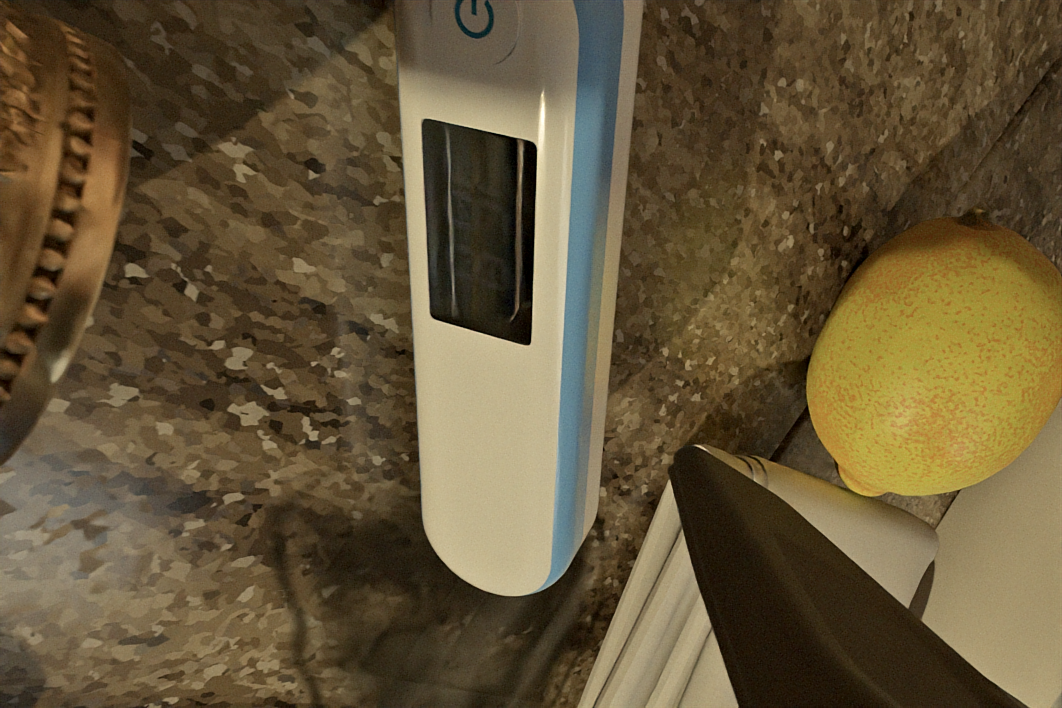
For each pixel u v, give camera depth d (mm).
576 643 333
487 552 221
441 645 278
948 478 312
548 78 155
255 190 174
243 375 191
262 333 189
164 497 192
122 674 206
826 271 329
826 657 59
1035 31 346
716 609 70
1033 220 428
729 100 252
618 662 313
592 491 223
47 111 103
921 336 295
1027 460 527
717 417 327
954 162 353
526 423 195
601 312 192
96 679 202
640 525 325
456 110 164
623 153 178
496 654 300
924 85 314
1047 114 385
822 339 326
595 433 212
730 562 71
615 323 264
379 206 193
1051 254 463
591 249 176
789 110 272
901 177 333
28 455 170
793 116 274
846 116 292
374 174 189
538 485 203
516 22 151
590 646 341
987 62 334
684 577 307
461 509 217
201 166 166
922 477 313
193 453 192
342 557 233
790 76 265
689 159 252
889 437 307
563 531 213
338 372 206
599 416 211
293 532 219
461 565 227
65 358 104
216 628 218
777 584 66
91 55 111
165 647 210
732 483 81
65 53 109
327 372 204
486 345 189
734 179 270
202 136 164
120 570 193
